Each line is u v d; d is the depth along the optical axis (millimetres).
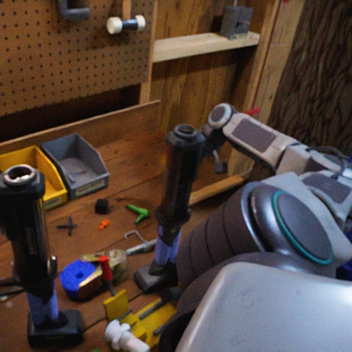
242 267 160
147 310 650
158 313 658
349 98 803
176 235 650
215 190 930
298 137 914
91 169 995
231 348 128
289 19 1657
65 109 1067
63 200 872
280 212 241
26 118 994
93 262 736
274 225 234
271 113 1000
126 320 602
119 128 1121
